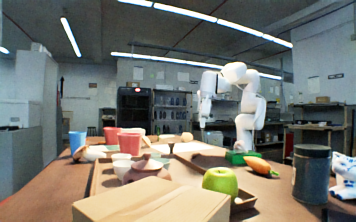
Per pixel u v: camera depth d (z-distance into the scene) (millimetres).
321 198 314
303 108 2999
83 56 5771
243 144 670
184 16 3431
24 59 2275
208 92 814
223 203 149
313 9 2685
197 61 6601
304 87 2978
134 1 2536
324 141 2630
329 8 2493
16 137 1629
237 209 307
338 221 235
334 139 2488
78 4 2841
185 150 908
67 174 476
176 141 1217
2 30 3630
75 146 678
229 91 4868
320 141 2692
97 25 3380
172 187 184
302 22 2948
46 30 3708
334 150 2480
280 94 5765
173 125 4211
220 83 853
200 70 4507
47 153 2608
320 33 2665
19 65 2250
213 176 332
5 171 1519
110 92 6370
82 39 4370
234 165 634
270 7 2928
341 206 306
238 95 4997
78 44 4689
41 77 2374
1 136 1509
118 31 4047
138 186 184
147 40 4658
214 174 335
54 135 3026
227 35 4268
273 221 274
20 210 278
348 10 2296
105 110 6256
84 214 123
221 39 4532
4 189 1514
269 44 4646
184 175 516
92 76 6105
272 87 5597
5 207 285
